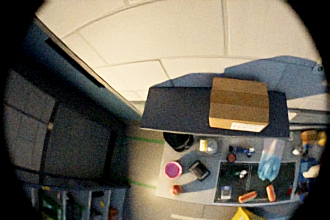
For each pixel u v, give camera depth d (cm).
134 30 37.6
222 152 93.0
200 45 39.5
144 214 170.5
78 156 155.5
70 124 145.6
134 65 54.9
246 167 83.6
